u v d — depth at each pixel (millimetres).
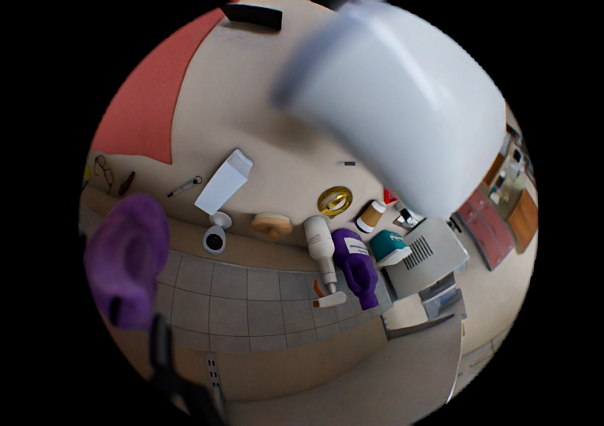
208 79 100
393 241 499
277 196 322
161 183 201
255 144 219
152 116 87
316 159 268
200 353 135
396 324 492
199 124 155
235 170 178
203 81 98
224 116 163
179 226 288
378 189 363
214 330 195
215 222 317
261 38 68
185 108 120
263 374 172
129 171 125
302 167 277
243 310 271
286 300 354
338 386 158
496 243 547
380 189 364
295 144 236
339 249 425
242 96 147
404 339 312
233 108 158
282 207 352
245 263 354
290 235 451
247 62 101
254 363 187
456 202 63
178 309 171
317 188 326
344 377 201
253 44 75
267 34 64
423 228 571
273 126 201
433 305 887
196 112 136
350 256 396
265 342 238
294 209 365
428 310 762
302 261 474
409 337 304
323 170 291
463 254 343
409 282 559
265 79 134
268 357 215
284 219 364
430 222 541
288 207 356
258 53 92
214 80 106
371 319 443
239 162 202
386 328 433
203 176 234
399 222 531
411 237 624
